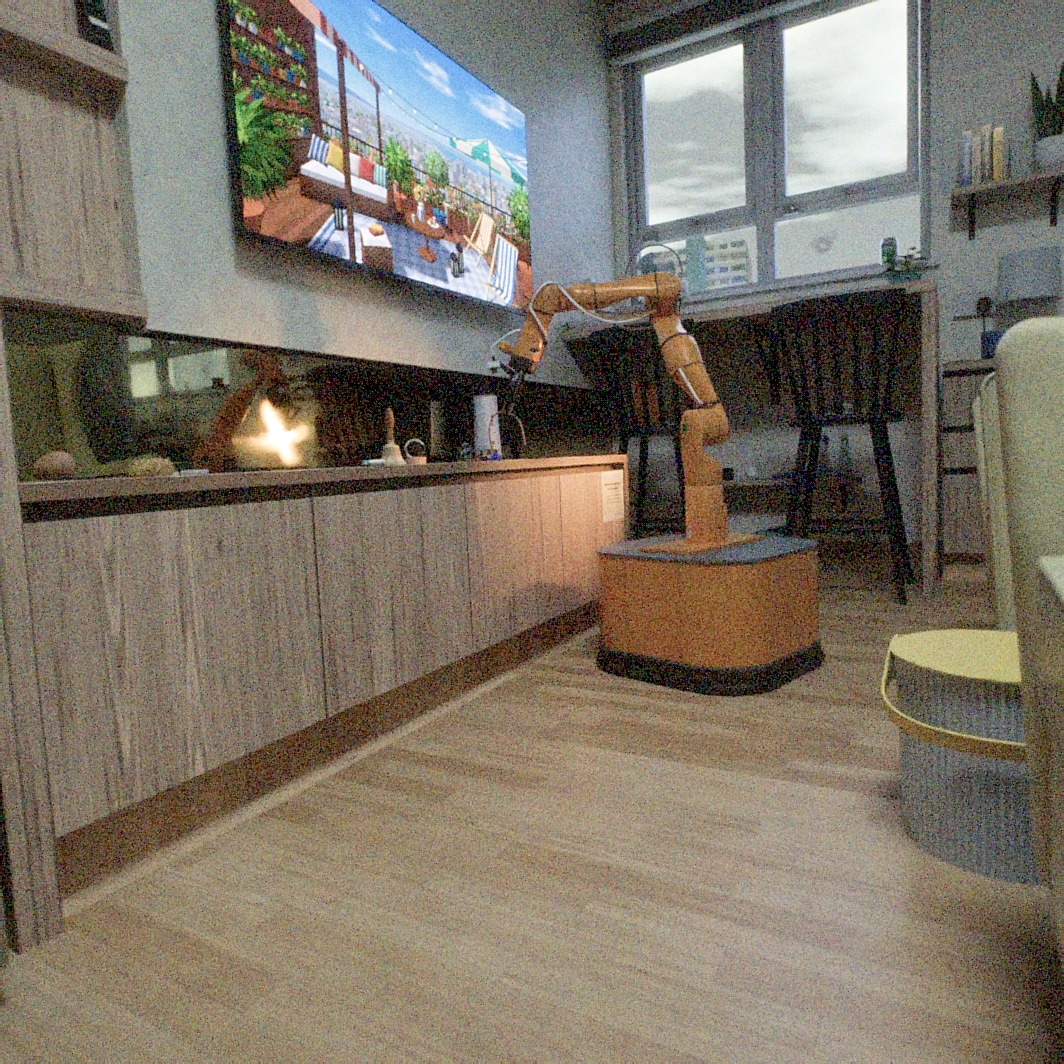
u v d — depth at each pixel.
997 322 2.863
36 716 0.853
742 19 3.167
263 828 1.110
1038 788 0.628
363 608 1.330
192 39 1.609
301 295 1.880
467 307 2.519
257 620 1.128
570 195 3.188
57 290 1.354
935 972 0.747
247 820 1.136
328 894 0.931
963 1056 0.644
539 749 1.363
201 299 1.630
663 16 3.325
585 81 3.314
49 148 1.404
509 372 1.998
